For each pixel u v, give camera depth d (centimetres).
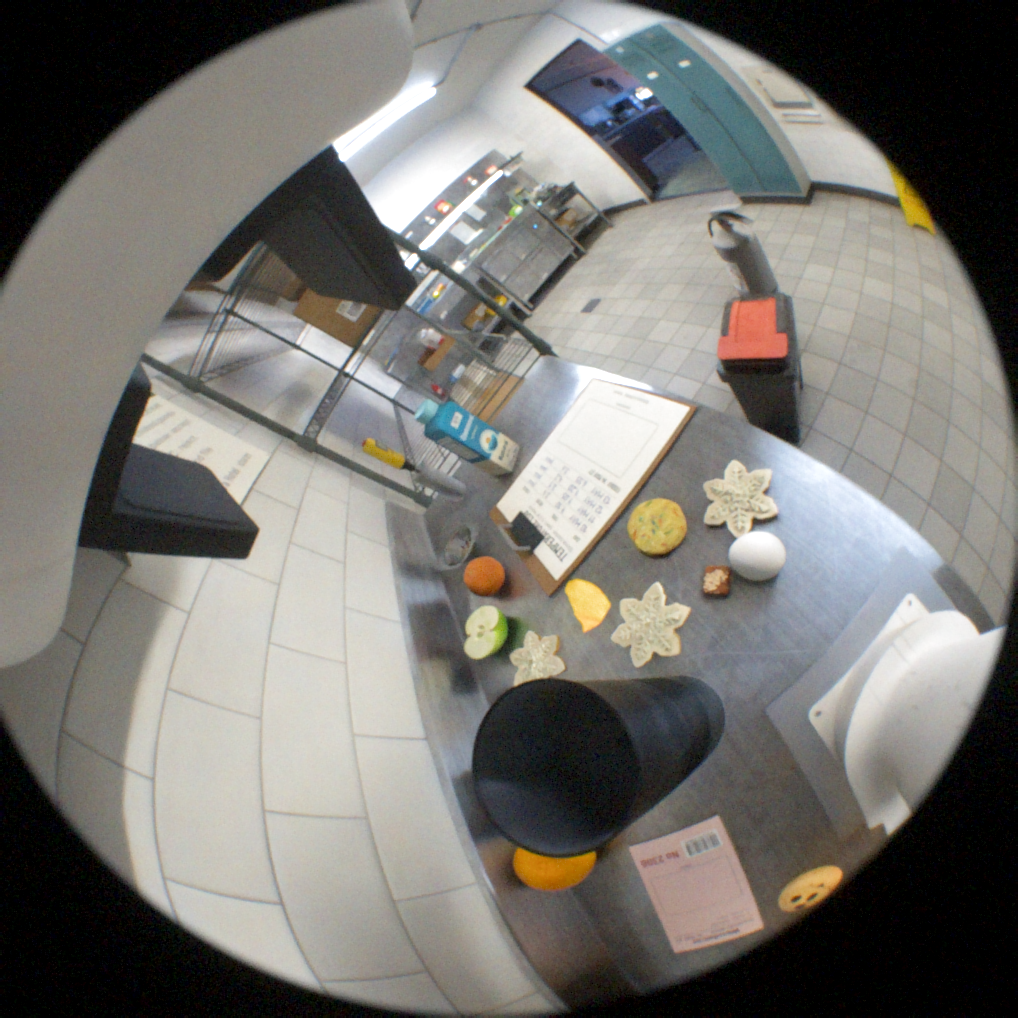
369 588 50.5
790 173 60.4
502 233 260.5
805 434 84.6
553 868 15.0
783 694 15.4
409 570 58.2
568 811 13.5
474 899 13.9
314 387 121.3
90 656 11.2
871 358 58.9
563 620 38.2
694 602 27.1
